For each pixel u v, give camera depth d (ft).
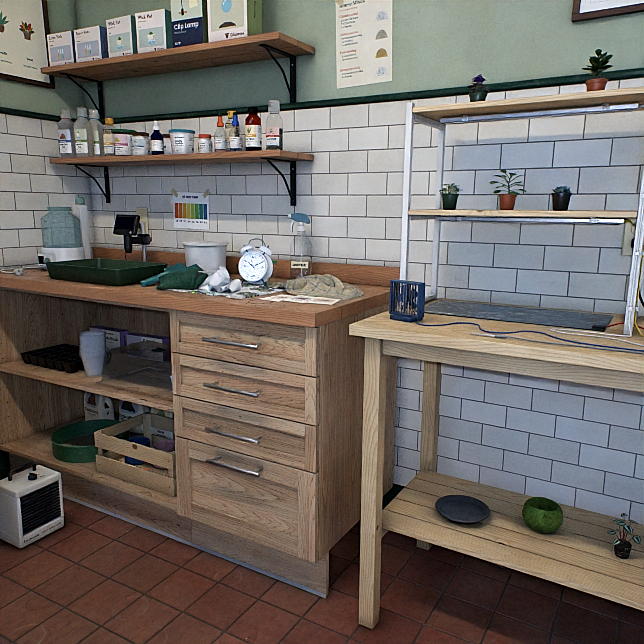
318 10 6.749
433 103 6.256
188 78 7.841
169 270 6.883
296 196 7.299
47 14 8.231
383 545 6.872
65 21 8.519
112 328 8.883
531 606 5.884
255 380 5.697
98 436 7.322
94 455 7.723
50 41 8.072
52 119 8.452
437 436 6.609
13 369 7.866
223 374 5.893
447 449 6.853
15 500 6.631
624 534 4.973
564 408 6.111
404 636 5.452
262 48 6.645
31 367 7.964
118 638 5.413
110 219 9.036
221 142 7.055
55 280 7.061
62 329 8.882
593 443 6.028
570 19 5.512
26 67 8.080
